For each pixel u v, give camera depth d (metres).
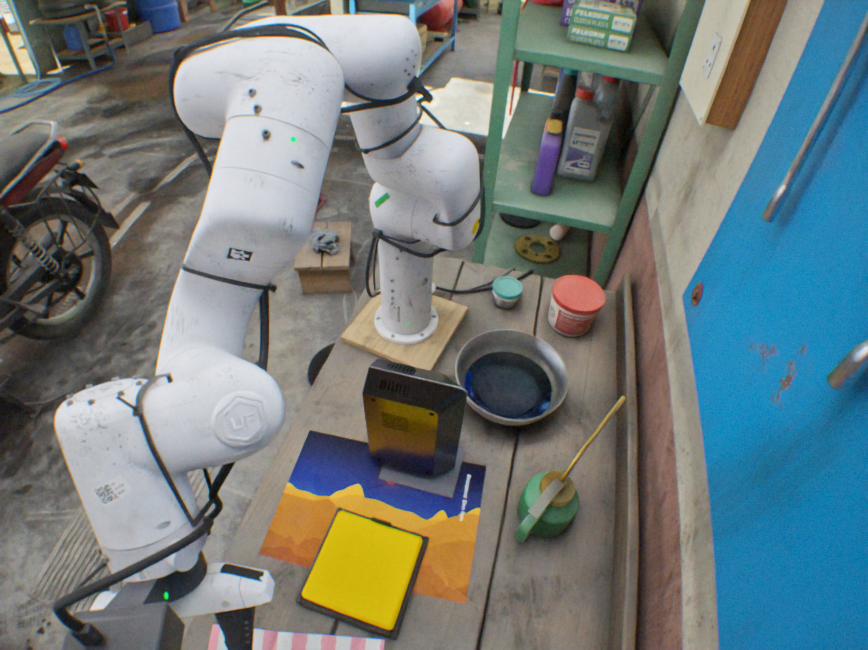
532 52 0.907
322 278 2.118
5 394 1.439
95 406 0.269
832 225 0.323
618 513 0.666
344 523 0.637
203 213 0.330
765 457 0.356
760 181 0.458
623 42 0.943
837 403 0.283
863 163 0.291
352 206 2.716
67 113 3.689
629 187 1.058
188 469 0.304
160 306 2.085
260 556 0.617
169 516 0.298
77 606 1.198
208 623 0.550
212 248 0.349
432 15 4.985
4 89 4.254
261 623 0.557
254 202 0.318
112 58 4.533
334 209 2.686
